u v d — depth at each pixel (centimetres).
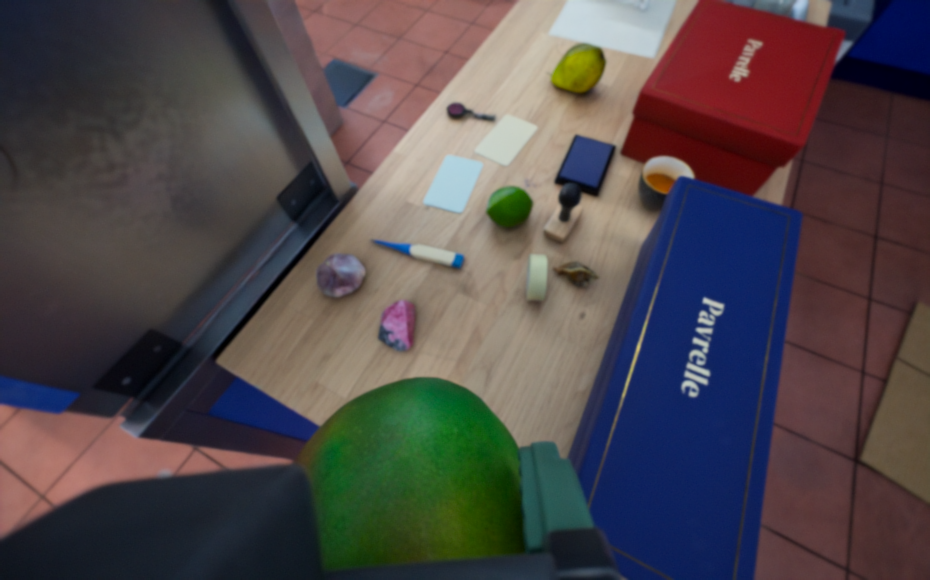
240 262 49.7
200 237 43.2
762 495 28.3
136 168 34.9
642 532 27.4
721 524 27.5
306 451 12.8
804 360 134.0
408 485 11.0
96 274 35.7
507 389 44.5
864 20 81.4
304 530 5.1
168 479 5.3
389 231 54.8
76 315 35.7
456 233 54.4
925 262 150.2
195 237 42.7
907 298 143.6
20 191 29.0
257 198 47.9
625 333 34.7
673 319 34.6
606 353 44.0
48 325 34.1
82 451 125.6
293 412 69.9
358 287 50.9
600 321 48.0
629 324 34.7
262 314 49.4
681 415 30.9
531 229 54.5
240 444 59.5
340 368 46.0
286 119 46.8
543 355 46.2
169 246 40.5
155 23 31.9
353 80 209.1
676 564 26.5
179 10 33.0
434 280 51.1
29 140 28.3
